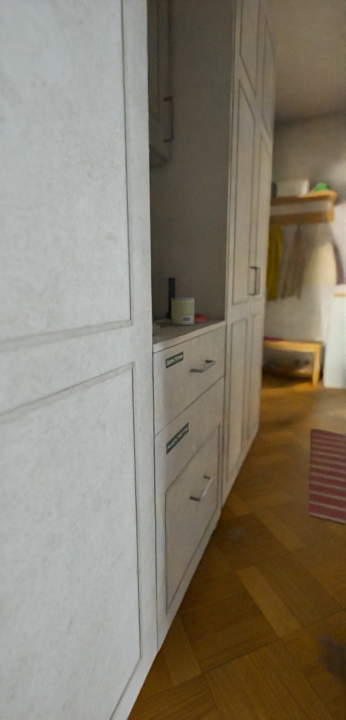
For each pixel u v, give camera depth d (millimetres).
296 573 1196
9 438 385
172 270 1263
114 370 570
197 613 1050
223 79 1072
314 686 857
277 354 3886
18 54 358
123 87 536
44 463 439
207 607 1070
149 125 1041
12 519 398
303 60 2516
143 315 654
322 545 1325
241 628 1004
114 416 586
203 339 1006
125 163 557
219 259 1181
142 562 735
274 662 912
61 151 425
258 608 1066
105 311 537
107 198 520
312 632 991
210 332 1065
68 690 524
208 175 1145
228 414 1391
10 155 358
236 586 1145
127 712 723
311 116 3328
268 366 3639
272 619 1030
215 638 975
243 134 1266
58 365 449
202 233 1190
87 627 559
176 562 937
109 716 651
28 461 414
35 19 374
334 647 949
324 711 806
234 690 849
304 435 2311
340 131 3252
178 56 1116
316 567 1221
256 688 853
